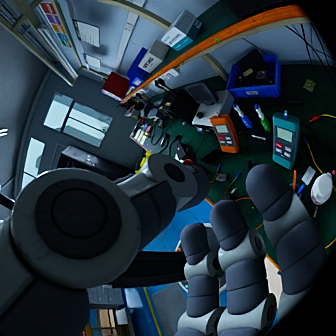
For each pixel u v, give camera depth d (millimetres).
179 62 369
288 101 215
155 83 619
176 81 1156
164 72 491
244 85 437
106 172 2414
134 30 656
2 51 840
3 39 712
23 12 235
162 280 501
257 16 63
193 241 68
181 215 1363
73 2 432
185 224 1246
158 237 1507
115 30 715
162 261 611
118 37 803
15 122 2086
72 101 2630
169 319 580
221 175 450
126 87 1605
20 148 2587
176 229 1321
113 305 914
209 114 544
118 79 1556
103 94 2720
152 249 1478
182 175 52
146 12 379
